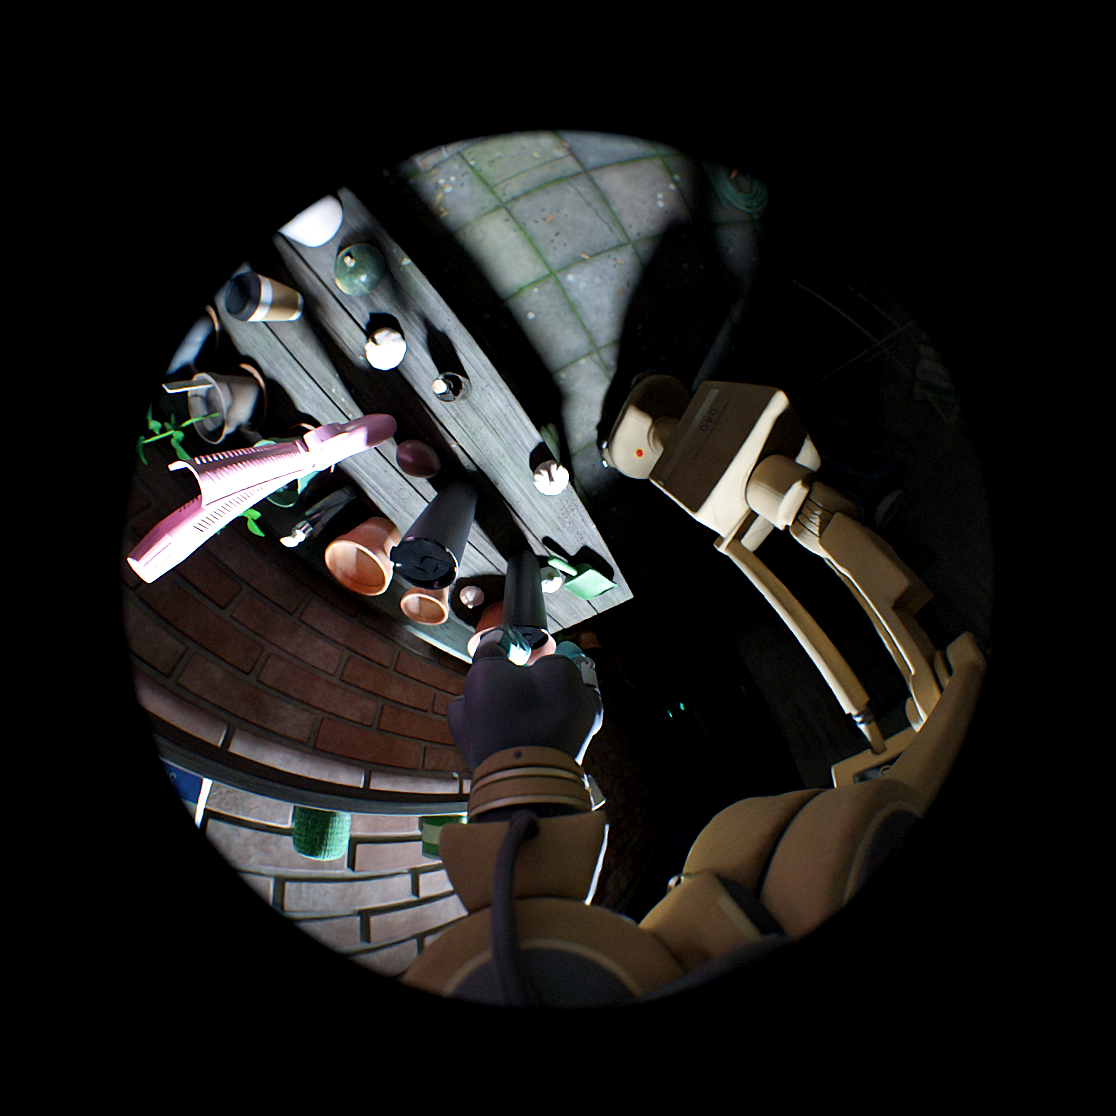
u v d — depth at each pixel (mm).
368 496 351
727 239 326
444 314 192
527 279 533
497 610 559
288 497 236
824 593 1855
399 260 119
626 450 885
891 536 814
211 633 136
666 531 1540
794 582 2161
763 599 2319
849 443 925
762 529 520
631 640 2569
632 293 589
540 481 358
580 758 103
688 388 900
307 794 109
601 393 915
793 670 1763
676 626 2526
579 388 892
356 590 354
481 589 558
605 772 1049
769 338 652
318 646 315
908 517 653
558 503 430
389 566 348
